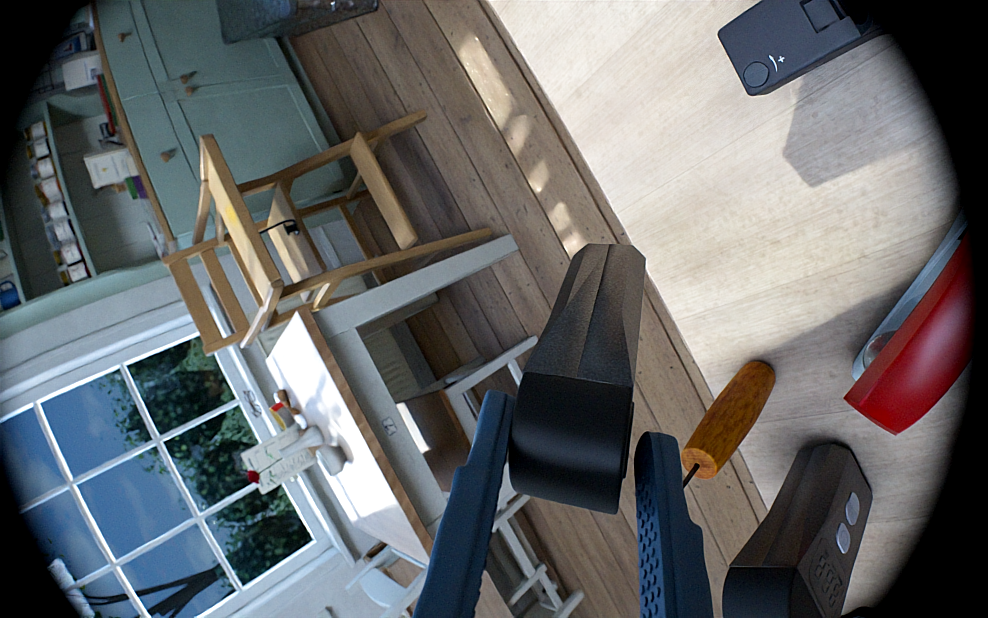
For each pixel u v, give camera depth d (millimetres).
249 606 1618
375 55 1622
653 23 236
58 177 1468
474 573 108
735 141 231
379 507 1148
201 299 1387
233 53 1846
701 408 1168
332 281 1298
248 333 1314
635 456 161
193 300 1376
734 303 267
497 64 1226
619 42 255
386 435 1052
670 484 136
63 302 1451
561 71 292
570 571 2024
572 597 1996
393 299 1153
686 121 246
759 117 217
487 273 1626
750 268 252
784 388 261
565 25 276
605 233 1186
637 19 242
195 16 1794
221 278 1431
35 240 1516
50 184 1460
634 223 298
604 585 1863
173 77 1672
